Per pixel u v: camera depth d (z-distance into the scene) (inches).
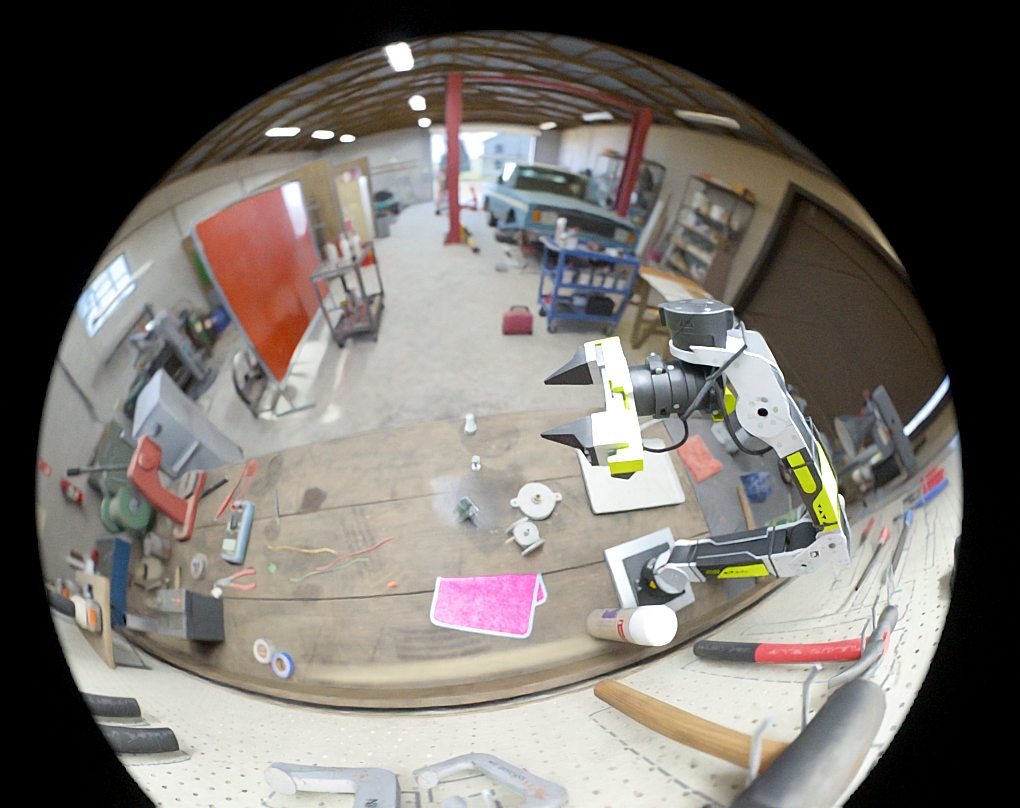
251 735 6.82
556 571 24.11
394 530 24.67
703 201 76.94
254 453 67.29
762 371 5.81
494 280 113.45
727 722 5.50
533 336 92.45
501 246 141.28
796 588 15.13
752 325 108.06
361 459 27.62
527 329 89.77
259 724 8.45
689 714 5.47
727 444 30.34
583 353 11.79
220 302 96.10
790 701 4.12
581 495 27.07
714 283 106.75
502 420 30.44
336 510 25.10
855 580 7.48
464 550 24.29
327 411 74.34
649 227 141.92
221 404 76.66
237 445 68.37
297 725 9.98
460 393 78.27
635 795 4.07
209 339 93.25
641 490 27.50
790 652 5.99
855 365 45.74
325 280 85.82
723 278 102.81
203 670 13.22
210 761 2.92
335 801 4.22
